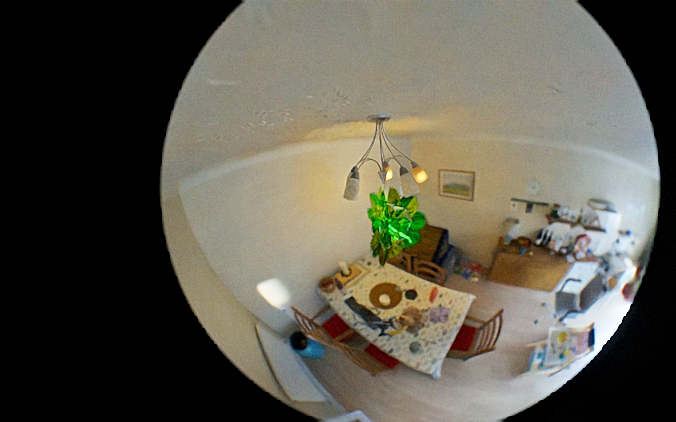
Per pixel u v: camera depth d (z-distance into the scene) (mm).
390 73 223
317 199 1294
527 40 69
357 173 560
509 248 1644
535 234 1593
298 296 989
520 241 1632
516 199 1702
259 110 183
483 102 398
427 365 477
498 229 1981
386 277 1478
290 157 1000
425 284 1356
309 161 1172
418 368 456
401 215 813
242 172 612
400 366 686
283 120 331
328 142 1288
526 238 1659
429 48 143
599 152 658
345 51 126
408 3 56
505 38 84
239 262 513
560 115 294
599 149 605
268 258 807
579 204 1044
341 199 1547
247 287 506
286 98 201
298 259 1097
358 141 1617
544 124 522
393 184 2287
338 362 643
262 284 675
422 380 522
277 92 159
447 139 2114
